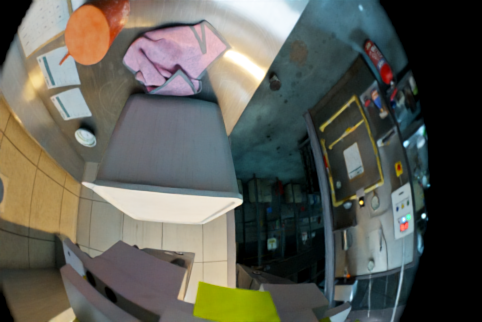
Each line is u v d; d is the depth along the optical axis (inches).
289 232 146.67
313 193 68.79
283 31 6.69
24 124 4.95
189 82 10.65
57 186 14.10
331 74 34.52
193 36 7.39
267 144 83.64
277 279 3.18
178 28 6.85
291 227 149.27
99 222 21.88
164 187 9.01
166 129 10.87
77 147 17.62
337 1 11.03
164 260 2.92
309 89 44.70
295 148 85.16
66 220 16.49
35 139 7.48
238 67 10.08
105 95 11.02
